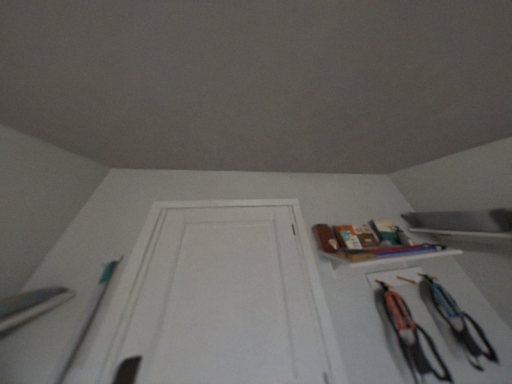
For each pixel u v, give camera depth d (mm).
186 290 528
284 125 478
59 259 519
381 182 1081
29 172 475
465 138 618
